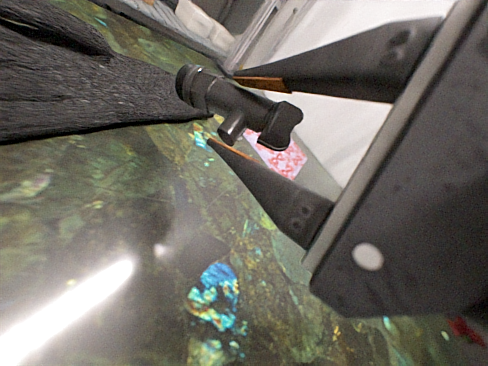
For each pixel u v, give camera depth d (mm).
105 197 115
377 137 53
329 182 546
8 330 67
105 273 94
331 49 62
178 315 104
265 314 143
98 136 135
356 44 56
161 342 93
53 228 91
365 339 211
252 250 173
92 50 153
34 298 75
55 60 130
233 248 159
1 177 89
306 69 68
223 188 198
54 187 100
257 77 87
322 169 586
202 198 169
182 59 333
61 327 75
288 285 178
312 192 63
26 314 71
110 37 220
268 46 1200
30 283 76
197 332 106
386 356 219
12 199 87
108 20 240
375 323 247
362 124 548
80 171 114
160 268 112
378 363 201
